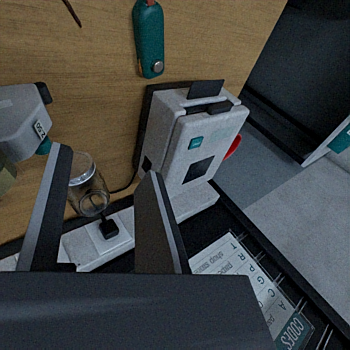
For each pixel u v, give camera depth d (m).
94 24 0.293
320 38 1.211
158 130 0.421
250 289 0.075
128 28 0.323
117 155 0.510
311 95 1.316
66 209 0.535
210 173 0.577
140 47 0.335
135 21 0.311
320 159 1.297
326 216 0.939
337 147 0.969
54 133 0.371
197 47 0.427
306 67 1.296
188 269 0.080
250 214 0.813
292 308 0.560
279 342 0.496
